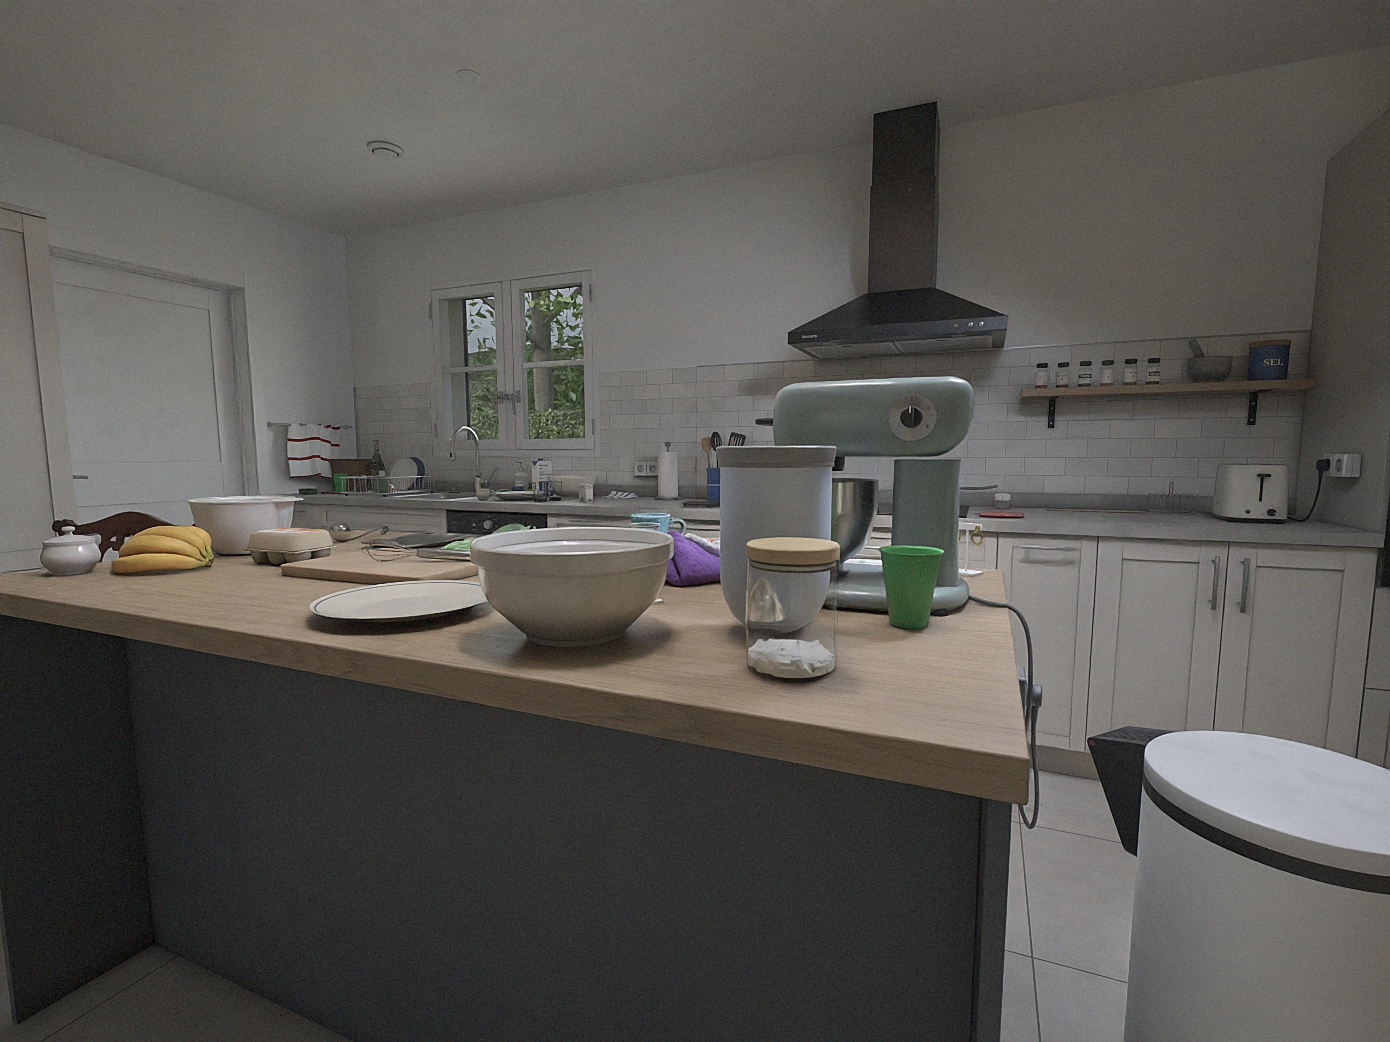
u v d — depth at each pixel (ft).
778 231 10.197
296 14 6.762
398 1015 4.074
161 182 10.708
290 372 12.814
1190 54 7.491
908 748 1.816
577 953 3.461
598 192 11.346
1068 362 8.532
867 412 3.321
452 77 7.906
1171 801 3.040
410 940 3.962
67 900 4.626
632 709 2.158
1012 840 6.460
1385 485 6.265
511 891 3.601
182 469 11.483
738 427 10.745
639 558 2.553
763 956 3.028
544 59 7.549
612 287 11.422
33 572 4.397
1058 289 8.806
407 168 10.436
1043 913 5.440
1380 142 6.563
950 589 3.239
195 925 4.871
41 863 4.488
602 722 2.210
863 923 2.822
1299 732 6.683
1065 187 8.660
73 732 4.619
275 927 4.484
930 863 2.683
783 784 2.903
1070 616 7.395
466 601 3.391
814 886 2.894
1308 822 2.671
